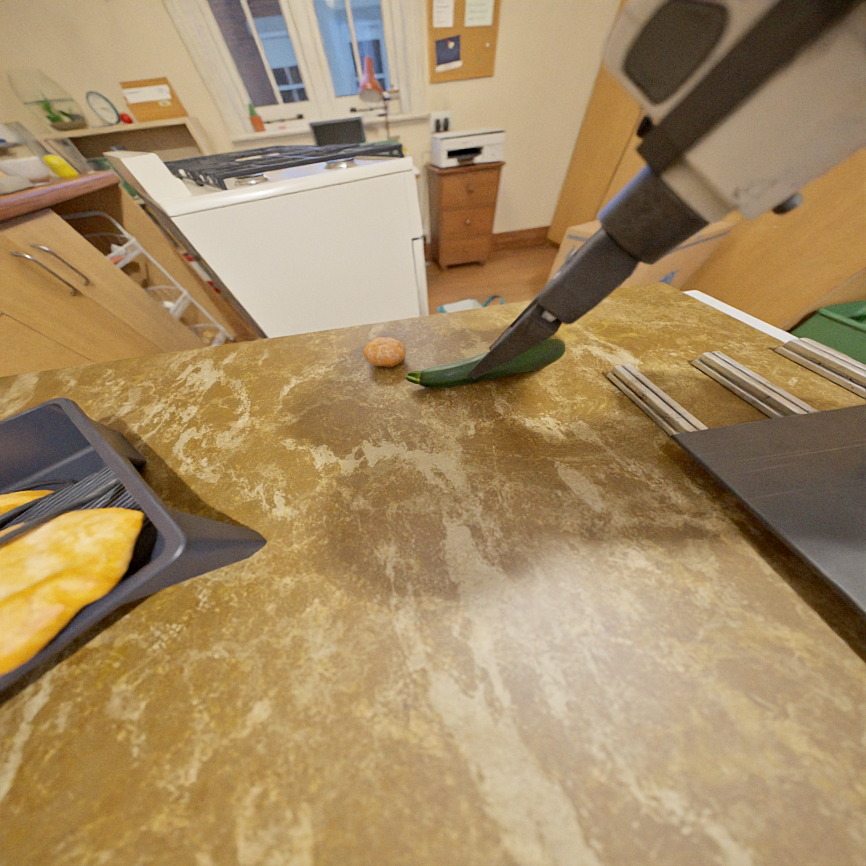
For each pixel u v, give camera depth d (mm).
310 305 760
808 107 98
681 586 187
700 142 115
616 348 358
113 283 950
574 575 196
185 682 175
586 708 154
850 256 948
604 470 247
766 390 267
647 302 425
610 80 1529
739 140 109
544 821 131
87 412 362
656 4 97
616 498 230
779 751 139
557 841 128
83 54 1283
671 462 247
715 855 122
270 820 138
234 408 343
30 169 822
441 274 2245
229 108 1492
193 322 1699
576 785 137
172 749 157
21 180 785
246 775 148
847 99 94
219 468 284
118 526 167
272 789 144
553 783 138
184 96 1436
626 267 163
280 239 606
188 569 176
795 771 135
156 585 164
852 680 153
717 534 206
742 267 1224
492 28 1398
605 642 171
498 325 417
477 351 379
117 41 1268
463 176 1687
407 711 159
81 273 822
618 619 178
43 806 147
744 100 102
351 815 137
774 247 1113
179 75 1377
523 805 135
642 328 382
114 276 962
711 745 142
